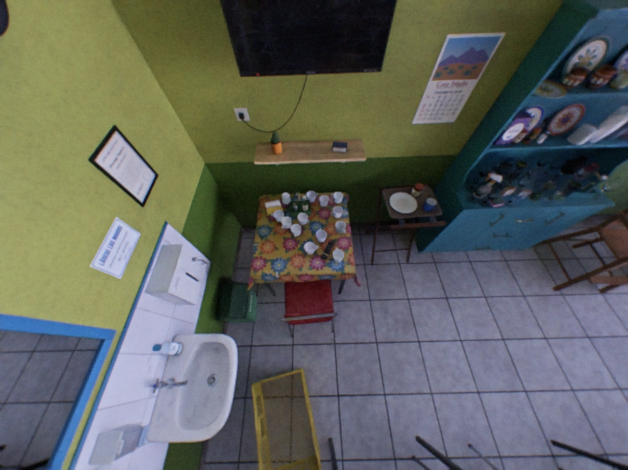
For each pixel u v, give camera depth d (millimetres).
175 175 1395
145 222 1134
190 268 1305
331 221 1820
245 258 2489
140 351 1068
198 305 1608
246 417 1762
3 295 610
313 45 991
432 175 1957
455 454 1623
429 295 2226
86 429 806
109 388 903
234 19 909
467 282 2286
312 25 931
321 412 1767
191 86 1283
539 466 1581
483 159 1788
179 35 1081
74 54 814
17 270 640
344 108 1415
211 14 1018
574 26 966
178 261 1192
